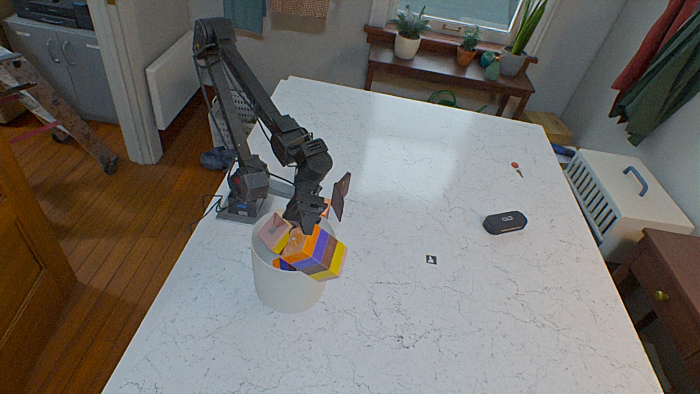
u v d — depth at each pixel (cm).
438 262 123.1
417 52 250.7
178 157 252.5
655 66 176.7
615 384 101.6
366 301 108.8
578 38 246.0
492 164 167.7
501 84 234.1
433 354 100.3
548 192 158.9
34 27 223.1
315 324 101.5
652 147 191.7
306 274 83.5
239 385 87.9
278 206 130.6
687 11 173.0
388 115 184.8
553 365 103.0
